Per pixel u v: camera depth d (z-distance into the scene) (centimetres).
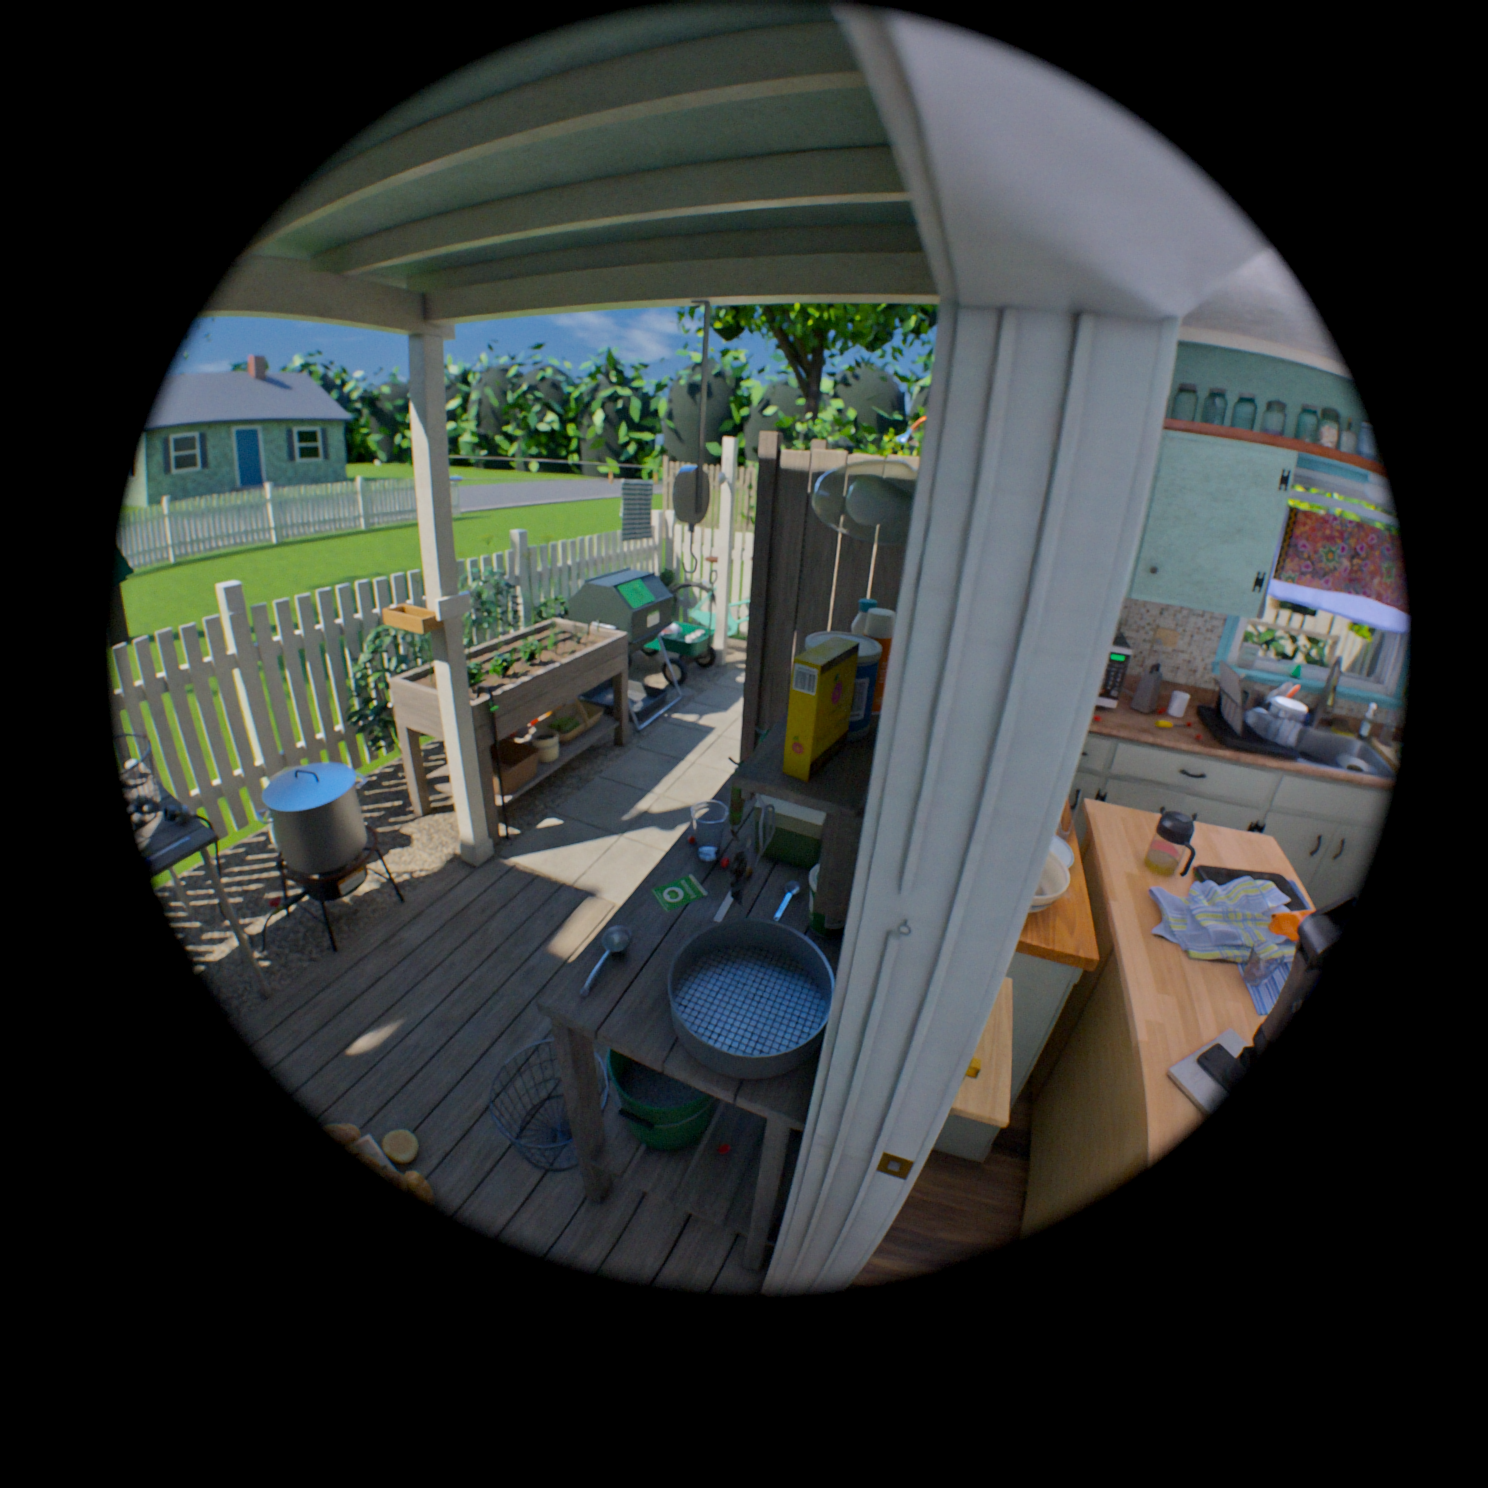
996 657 48.5
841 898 85.9
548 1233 120.2
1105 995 127.3
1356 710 239.0
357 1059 159.1
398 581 315.9
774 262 136.4
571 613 388.1
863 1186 75.3
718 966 115.5
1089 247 26.5
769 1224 103.4
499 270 171.2
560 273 157.8
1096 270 29.6
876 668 96.4
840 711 89.2
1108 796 241.2
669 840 285.4
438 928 217.9
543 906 236.4
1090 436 41.1
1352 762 222.9
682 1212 131.8
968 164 20.3
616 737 369.7
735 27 61.5
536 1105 156.7
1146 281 29.7
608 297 154.8
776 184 101.8
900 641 51.9
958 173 21.2
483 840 257.0
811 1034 101.5
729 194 105.3
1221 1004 103.6
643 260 153.9
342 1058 158.0
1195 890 132.7
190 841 146.0
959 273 33.9
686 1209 113.6
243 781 247.8
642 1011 104.2
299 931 204.1
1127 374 38.9
